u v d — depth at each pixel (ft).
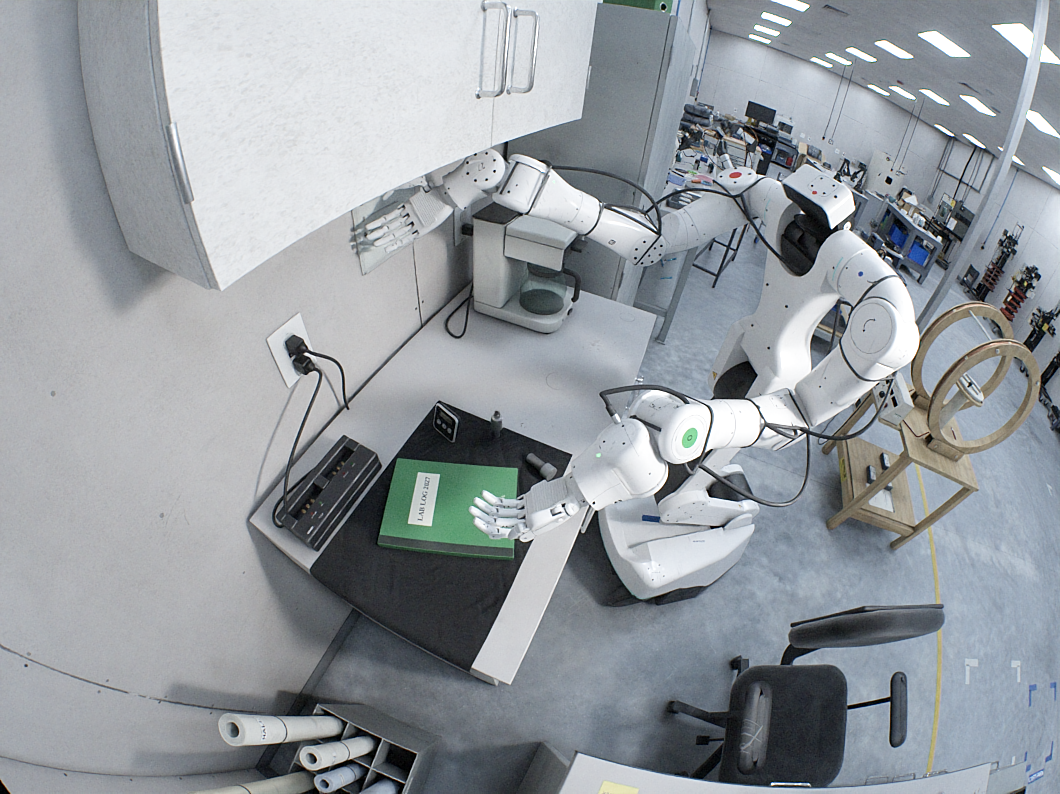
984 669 3.057
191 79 0.457
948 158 20.843
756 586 4.923
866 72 17.162
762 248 13.592
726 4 15.763
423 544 2.184
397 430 2.797
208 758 1.645
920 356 4.341
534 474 2.668
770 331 2.407
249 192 0.766
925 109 16.817
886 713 3.167
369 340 3.020
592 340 3.709
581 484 1.699
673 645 4.340
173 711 1.399
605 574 5.021
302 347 2.130
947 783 0.940
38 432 0.714
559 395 3.192
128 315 1.103
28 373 0.642
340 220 2.232
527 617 2.003
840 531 5.562
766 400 2.044
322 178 0.979
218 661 1.940
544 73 1.930
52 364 0.759
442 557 2.196
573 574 4.992
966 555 4.955
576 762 1.757
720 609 4.689
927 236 14.203
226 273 0.799
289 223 0.939
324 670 3.588
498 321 3.771
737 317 9.748
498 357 3.427
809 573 5.037
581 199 2.307
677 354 8.373
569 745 3.399
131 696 1.064
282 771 2.530
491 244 3.234
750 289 10.979
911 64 10.131
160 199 0.654
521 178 2.103
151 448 1.371
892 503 5.173
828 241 1.730
